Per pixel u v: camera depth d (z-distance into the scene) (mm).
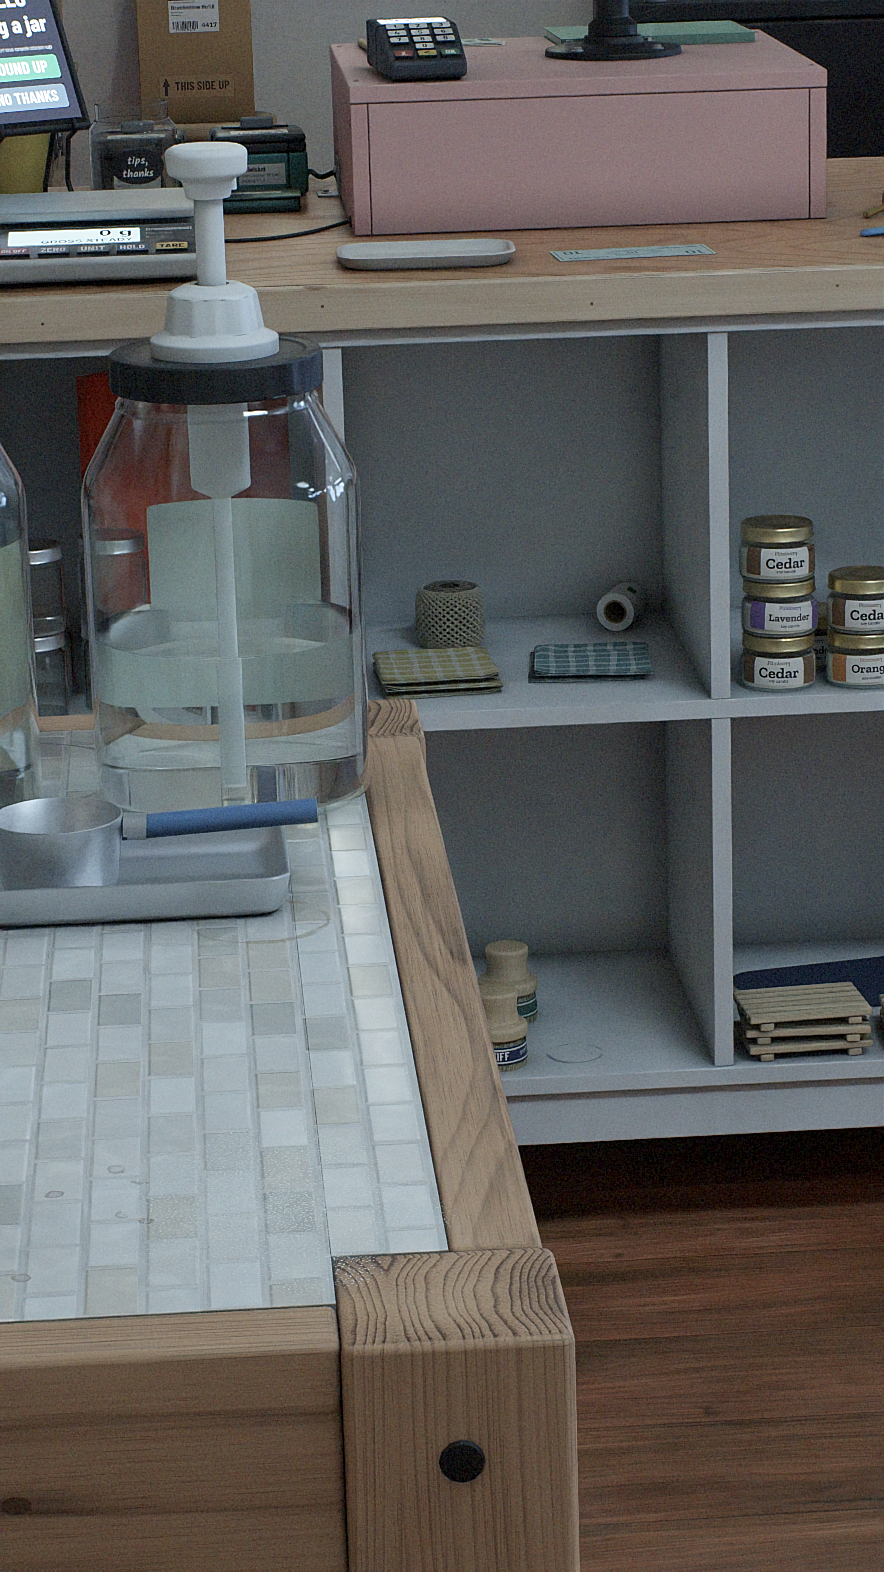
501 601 4106
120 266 3634
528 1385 1480
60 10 6975
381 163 3902
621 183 3925
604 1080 3853
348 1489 1488
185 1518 1489
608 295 3627
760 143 3924
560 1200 4063
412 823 2134
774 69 3918
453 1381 1477
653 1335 3728
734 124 3917
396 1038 1800
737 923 4222
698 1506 3380
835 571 3794
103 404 3790
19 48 3914
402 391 4038
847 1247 3922
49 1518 1485
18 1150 1676
